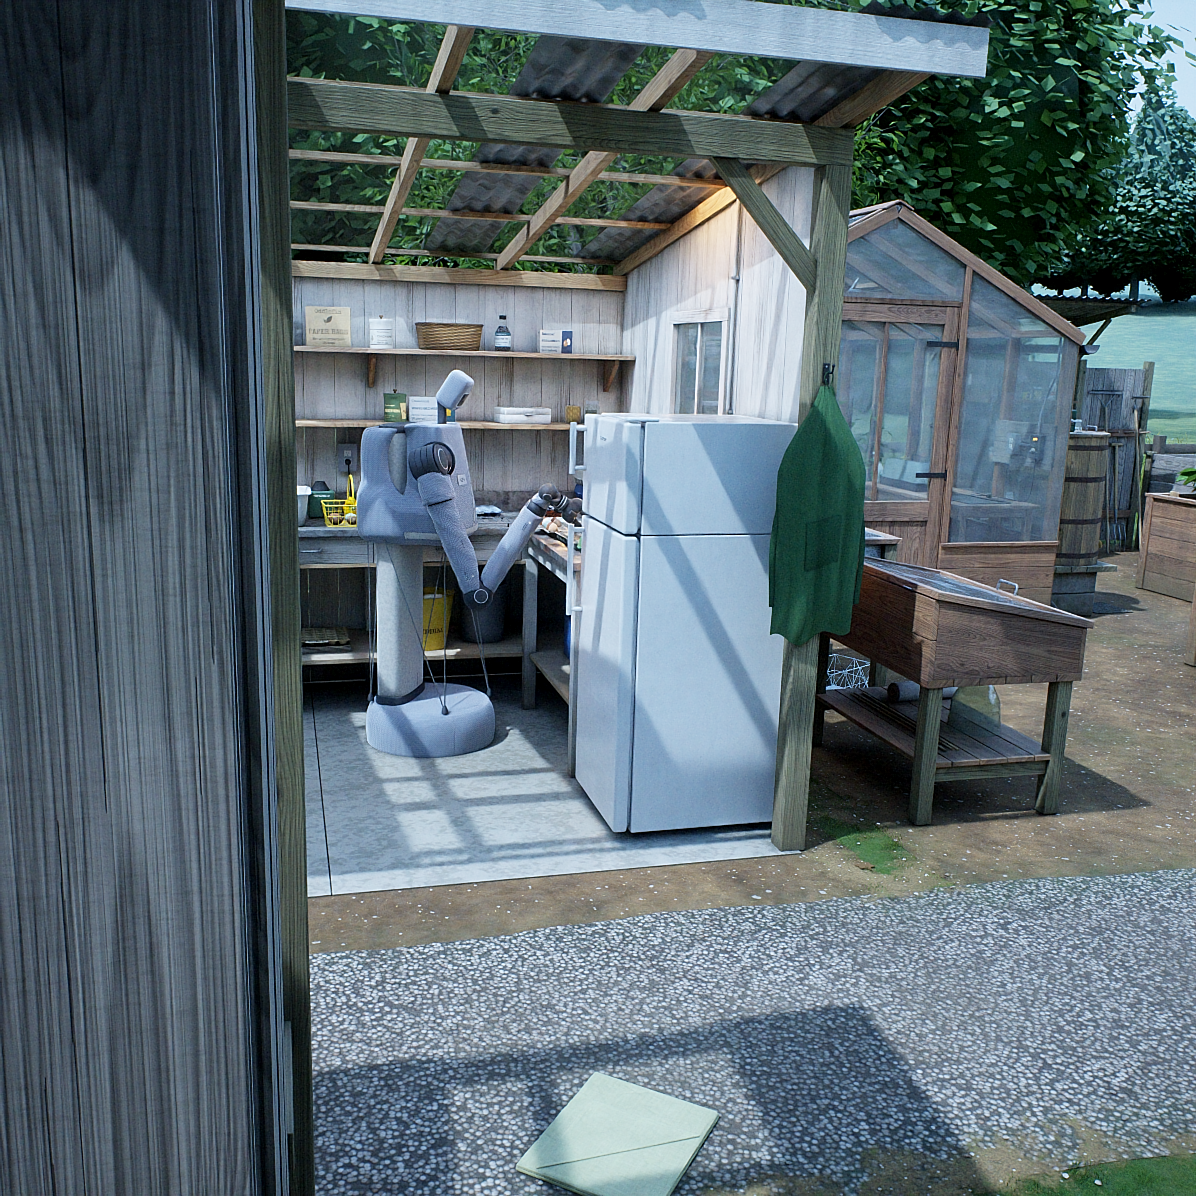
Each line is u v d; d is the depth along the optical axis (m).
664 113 3.376
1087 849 4.102
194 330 0.506
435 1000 3.029
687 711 3.993
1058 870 3.923
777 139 3.477
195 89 0.487
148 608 0.526
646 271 5.484
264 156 1.228
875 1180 2.406
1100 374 10.635
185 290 0.502
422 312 5.615
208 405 0.514
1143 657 6.885
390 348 5.465
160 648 0.531
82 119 0.479
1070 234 40.979
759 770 4.114
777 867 3.885
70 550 0.512
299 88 3.116
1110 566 7.875
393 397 5.479
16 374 0.492
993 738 4.524
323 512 5.231
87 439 0.505
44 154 0.478
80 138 0.480
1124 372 10.695
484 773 4.663
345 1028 2.893
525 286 5.713
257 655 0.567
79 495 0.509
